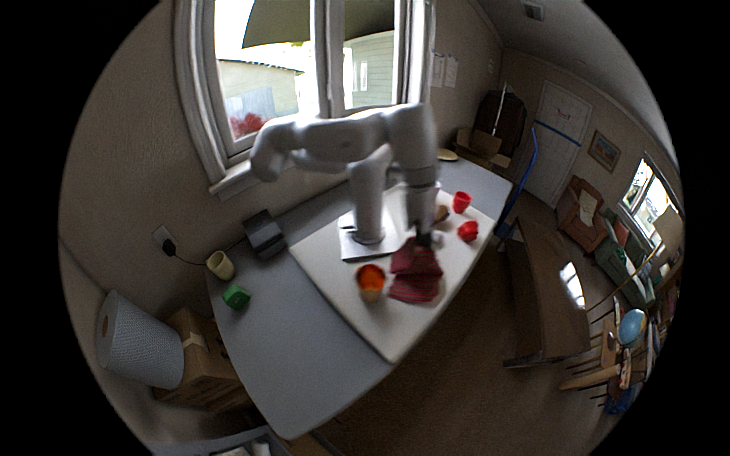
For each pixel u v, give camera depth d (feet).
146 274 1.037
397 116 0.728
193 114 0.912
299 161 1.536
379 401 2.437
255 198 2.090
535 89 4.437
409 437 1.795
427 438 1.727
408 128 0.749
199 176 1.345
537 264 2.939
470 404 2.151
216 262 1.662
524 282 3.603
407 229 1.168
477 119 6.170
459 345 3.187
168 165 0.965
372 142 0.768
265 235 1.829
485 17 2.063
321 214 2.516
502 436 1.273
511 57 4.167
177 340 0.966
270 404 0.866
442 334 3.416
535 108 5.109
